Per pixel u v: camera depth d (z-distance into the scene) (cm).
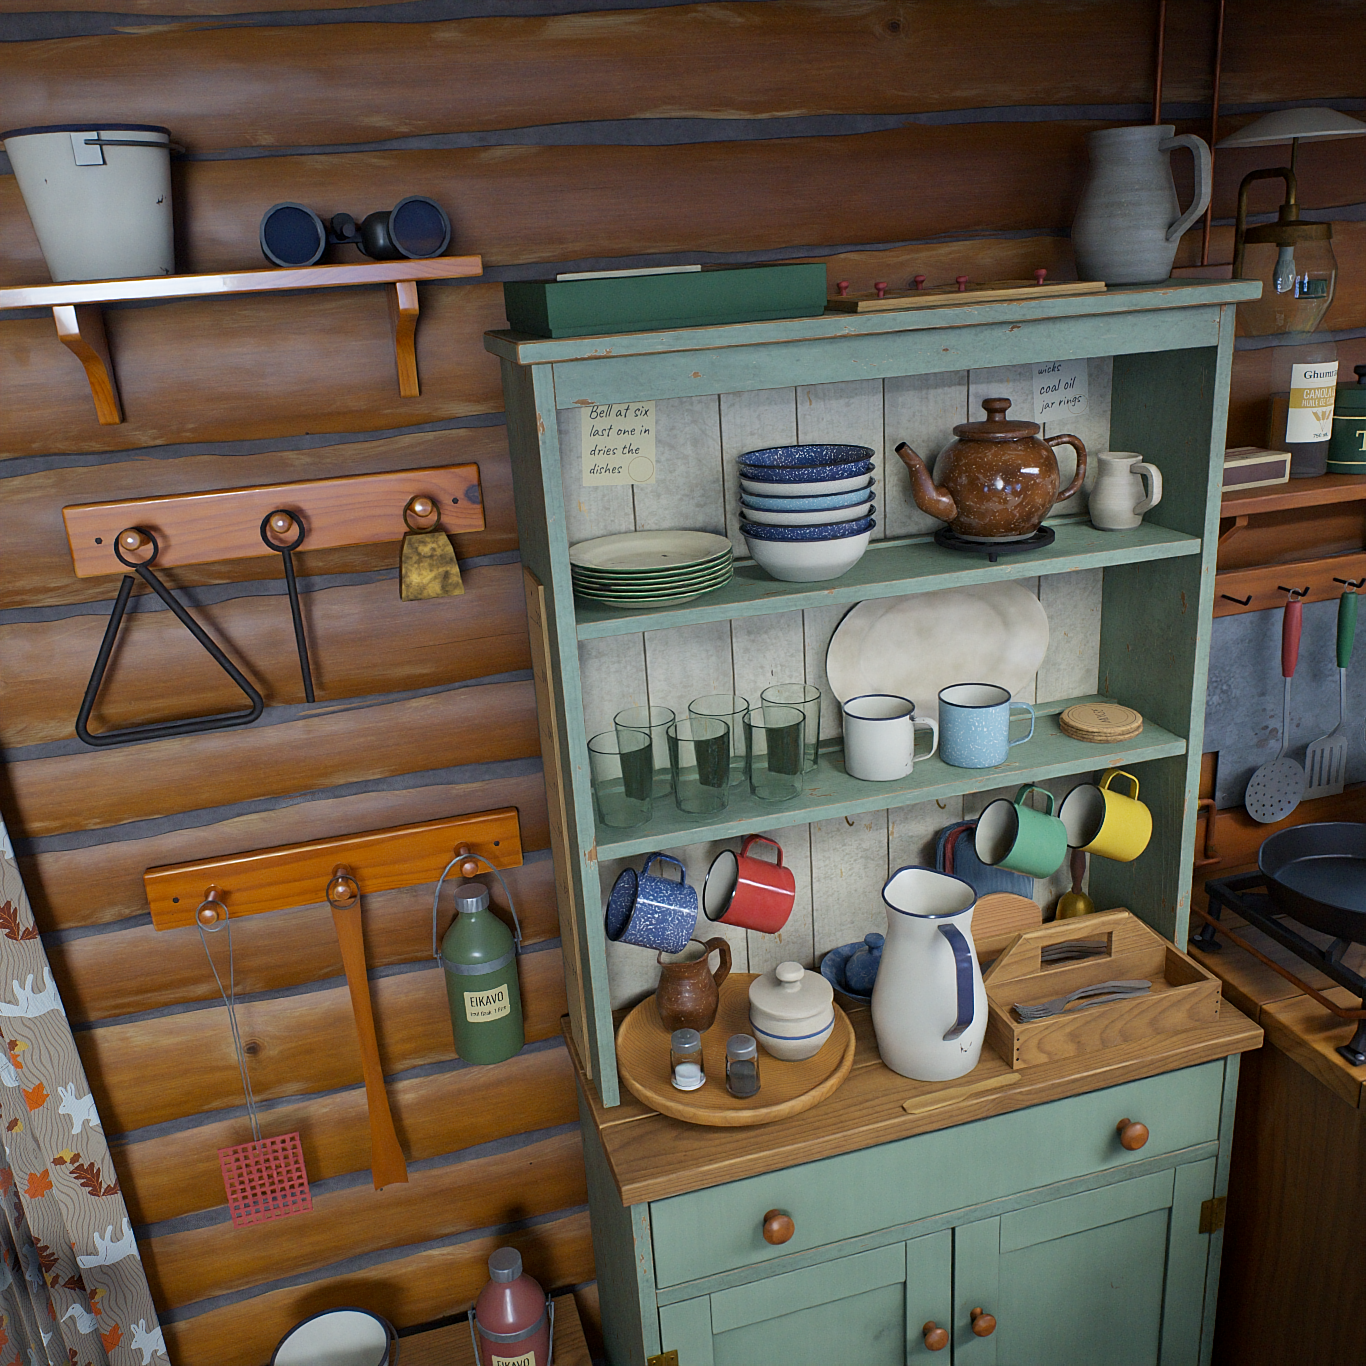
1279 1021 153.2
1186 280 144.2
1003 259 154.0
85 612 138.3
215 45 124.9
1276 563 179.0
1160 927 167.1
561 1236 179.2
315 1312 171.6
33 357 129.0
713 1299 146.7
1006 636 165.3
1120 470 150.7
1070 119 151.5
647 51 135.8
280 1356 157.5
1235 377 167.3
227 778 146.6
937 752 157.2
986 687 155.8
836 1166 145.7
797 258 148.1
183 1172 160.0
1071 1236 160.4
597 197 138.6
